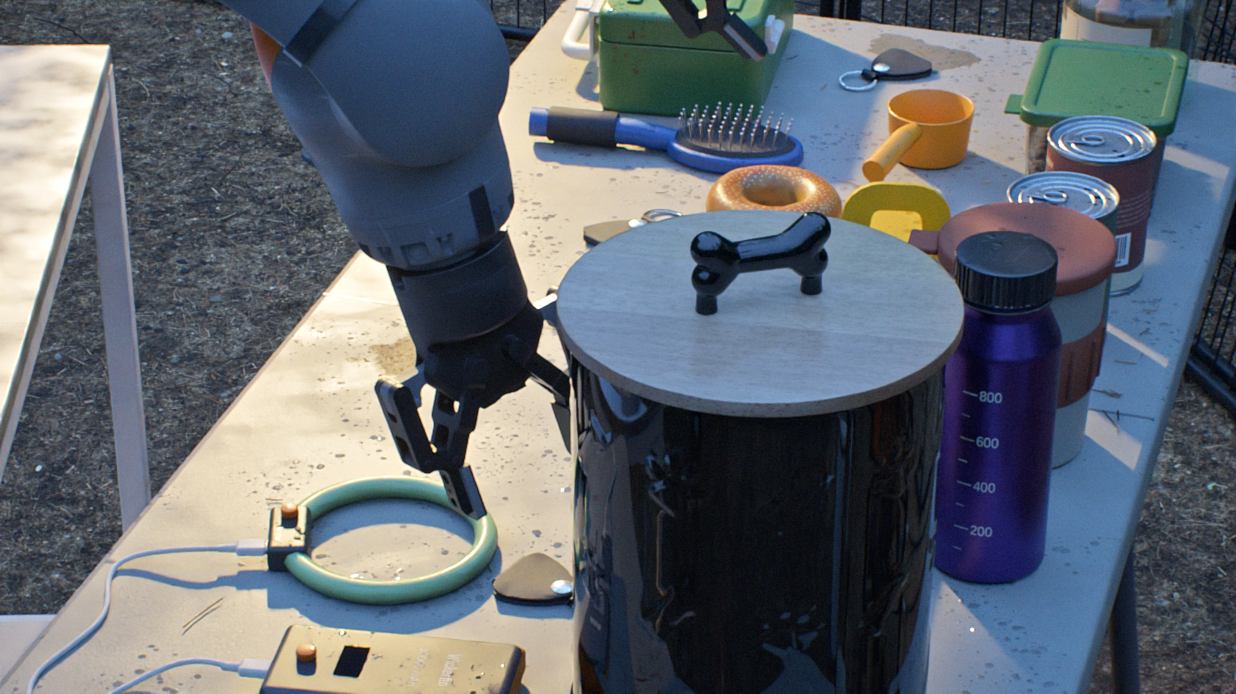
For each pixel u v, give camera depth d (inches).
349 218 68.83
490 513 76.77
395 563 75.71
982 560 74.36
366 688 69.54
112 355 108.44
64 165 95.50
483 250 69.50
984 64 101.81
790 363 62.83
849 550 64.06
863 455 63.08
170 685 71.30
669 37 96.83
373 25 64.09
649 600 65.14
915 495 64.92
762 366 62.73
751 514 63.16
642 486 63.86
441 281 69.17
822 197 90.38
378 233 68.44
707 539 63.67
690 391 61.85
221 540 76.66
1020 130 97.35
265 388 83.26
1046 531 76.93
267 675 70.06
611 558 65.53
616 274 66.25
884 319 64.45
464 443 71.25
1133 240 87.02
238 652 72.43
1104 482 78.95
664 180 94.34
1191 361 140.86
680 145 95.13
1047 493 74.39
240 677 71.55
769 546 63.55
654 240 67.64
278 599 74.36
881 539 64.51
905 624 66.46
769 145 94.80
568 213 92.40
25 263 89.81
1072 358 77.51
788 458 62.50
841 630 65.01
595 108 98.94
